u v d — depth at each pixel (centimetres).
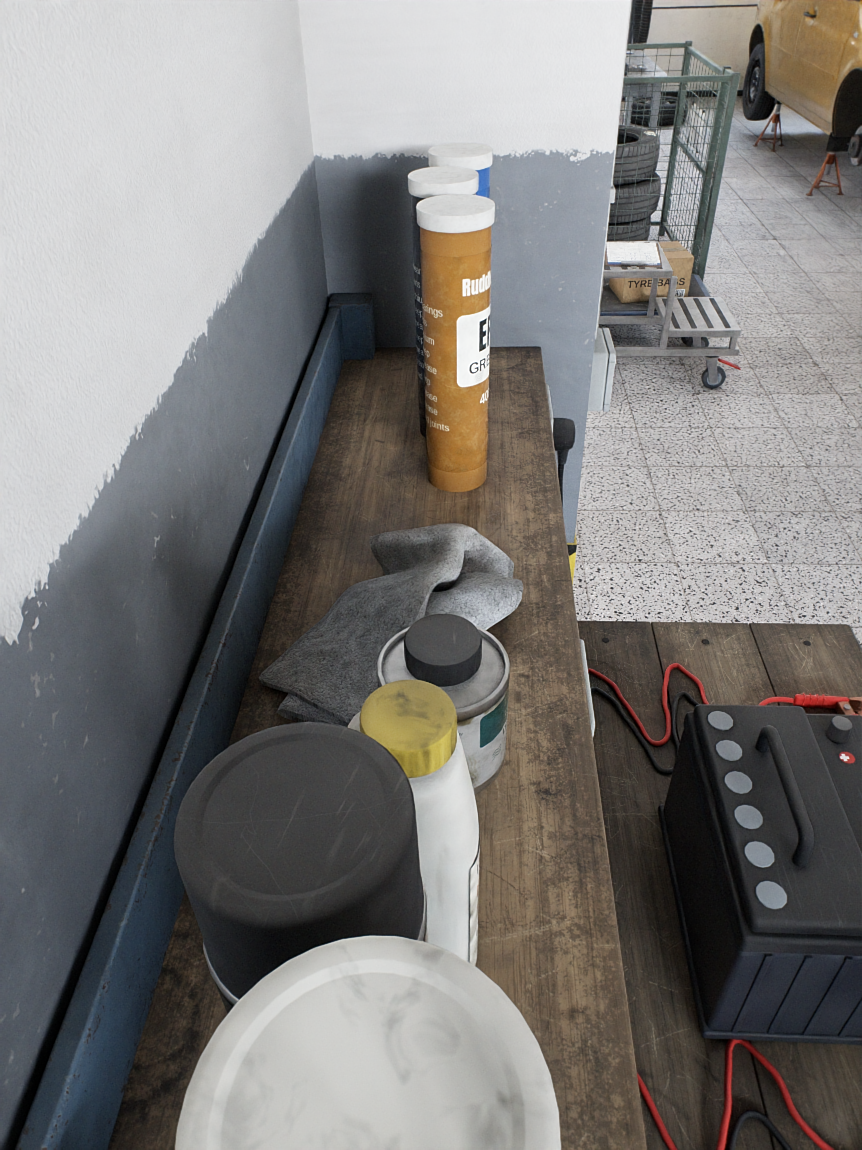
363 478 74.5
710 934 75.3
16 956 30.7
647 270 336.7
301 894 20.2
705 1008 76.6
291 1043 14.7
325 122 82.4
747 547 277.8
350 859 20.9
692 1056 75.5
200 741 45.7
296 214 76.6
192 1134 13.6
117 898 36.9
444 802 30.1
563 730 51.4
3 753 29.7
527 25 76.5
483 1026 14.8
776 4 663.8
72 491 34.6
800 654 114.8
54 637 33.3
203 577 51.4
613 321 385.9
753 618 250.6
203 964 40.6
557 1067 36.6
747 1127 71.1
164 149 44.3
